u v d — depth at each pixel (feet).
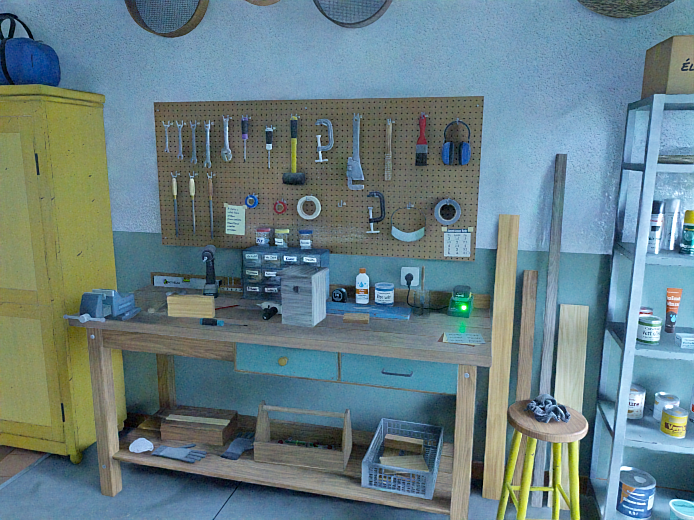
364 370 6.862
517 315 8.237
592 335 8.019
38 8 9.270
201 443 8.601
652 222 6.655
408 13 7.805
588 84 7.403
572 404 8.020
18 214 8.487
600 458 8.337
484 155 7.916
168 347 7.604
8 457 9.401
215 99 8.786
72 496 8.346
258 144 8.660
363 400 9.150
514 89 7.647
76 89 9.385
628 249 7.012
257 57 8.481
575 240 7.826
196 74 8.786
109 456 8.187
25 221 8.479
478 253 8.206
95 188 9.199
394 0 7.819
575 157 7.618
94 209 9.203
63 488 8.543
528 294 8.003
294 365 7.097
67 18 9.170
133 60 9.015
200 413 8.951
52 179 8.269
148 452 8.332
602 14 6.991
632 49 7.195
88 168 9.008
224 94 8.732
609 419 7.508
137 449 8.302
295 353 7.060
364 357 6.828
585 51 7.337
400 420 9.050
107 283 9.633
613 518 7.212
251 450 8.408
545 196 7.814
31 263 8.605
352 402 9.208
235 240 9.083
